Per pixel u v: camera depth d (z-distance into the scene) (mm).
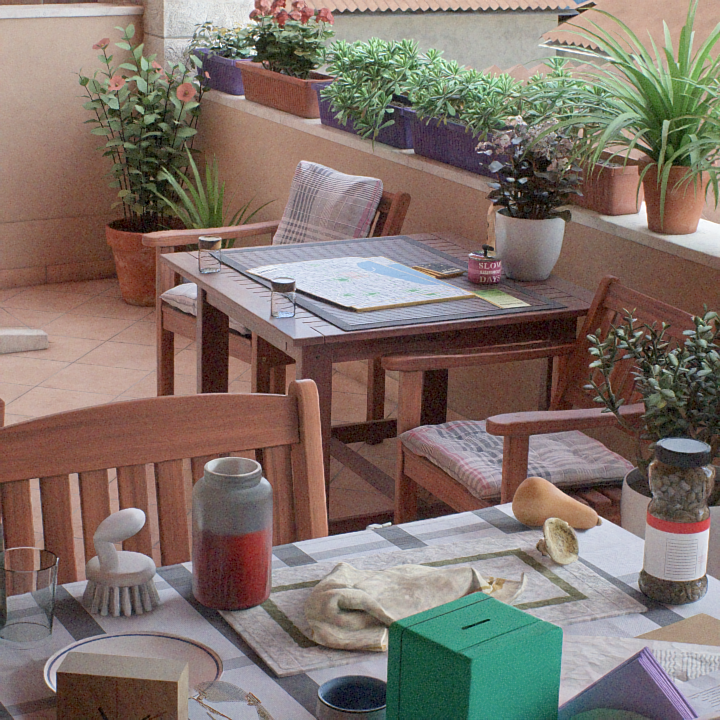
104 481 2601
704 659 2110
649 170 5140
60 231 8026
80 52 7870
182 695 1787
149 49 7935
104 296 7872
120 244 7615
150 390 6607
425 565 2355
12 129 7809
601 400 4118
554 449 4588
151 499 5558
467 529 2490
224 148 7568
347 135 6667
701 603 2270
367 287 5051
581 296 5073
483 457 4527
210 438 2662
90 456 2584
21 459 2541
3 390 6560
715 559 4042
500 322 4839
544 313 4893
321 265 5283
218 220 7186
